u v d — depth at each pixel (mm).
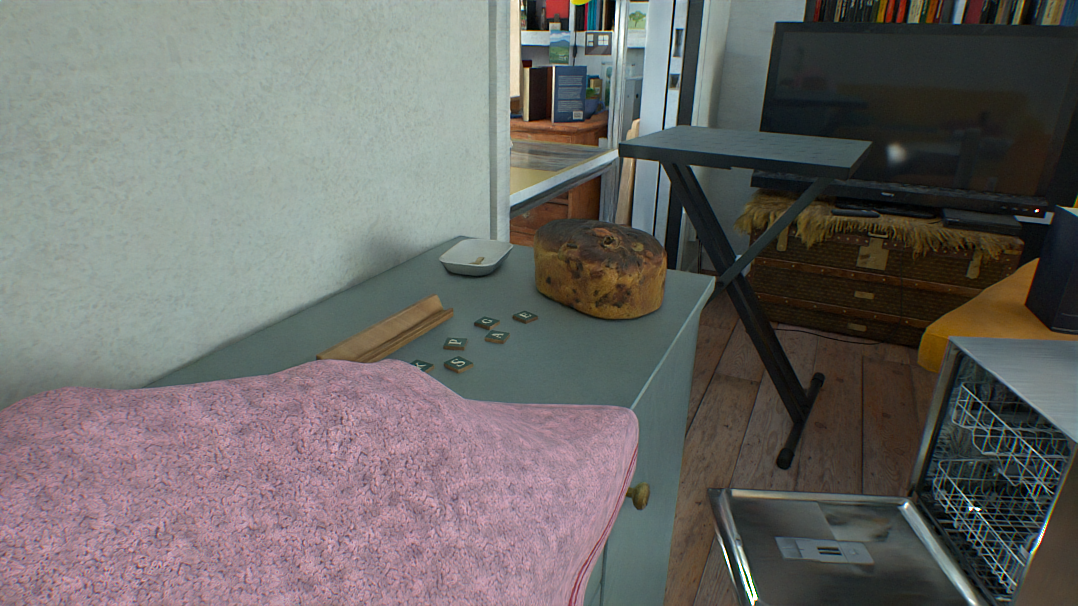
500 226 1212
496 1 1057
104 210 559
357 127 832
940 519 1446
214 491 332
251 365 653
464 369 649
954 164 2491
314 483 359
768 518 1427
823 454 1877
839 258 2540
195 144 627
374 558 356
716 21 2700
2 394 511
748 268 2048
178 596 294
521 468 442
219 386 374
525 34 3369
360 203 864
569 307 808
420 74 932
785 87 2656
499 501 412
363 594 343
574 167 2203
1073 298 1585
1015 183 2426
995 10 2524
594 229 783
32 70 490
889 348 2537
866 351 2508
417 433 399
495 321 752
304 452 363
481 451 422
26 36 483
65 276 539
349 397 388
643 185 2761
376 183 887
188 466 332
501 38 1091
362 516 364
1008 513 1454
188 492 325
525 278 902
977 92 2383
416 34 907
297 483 355
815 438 1952
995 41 2310
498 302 819
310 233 790
